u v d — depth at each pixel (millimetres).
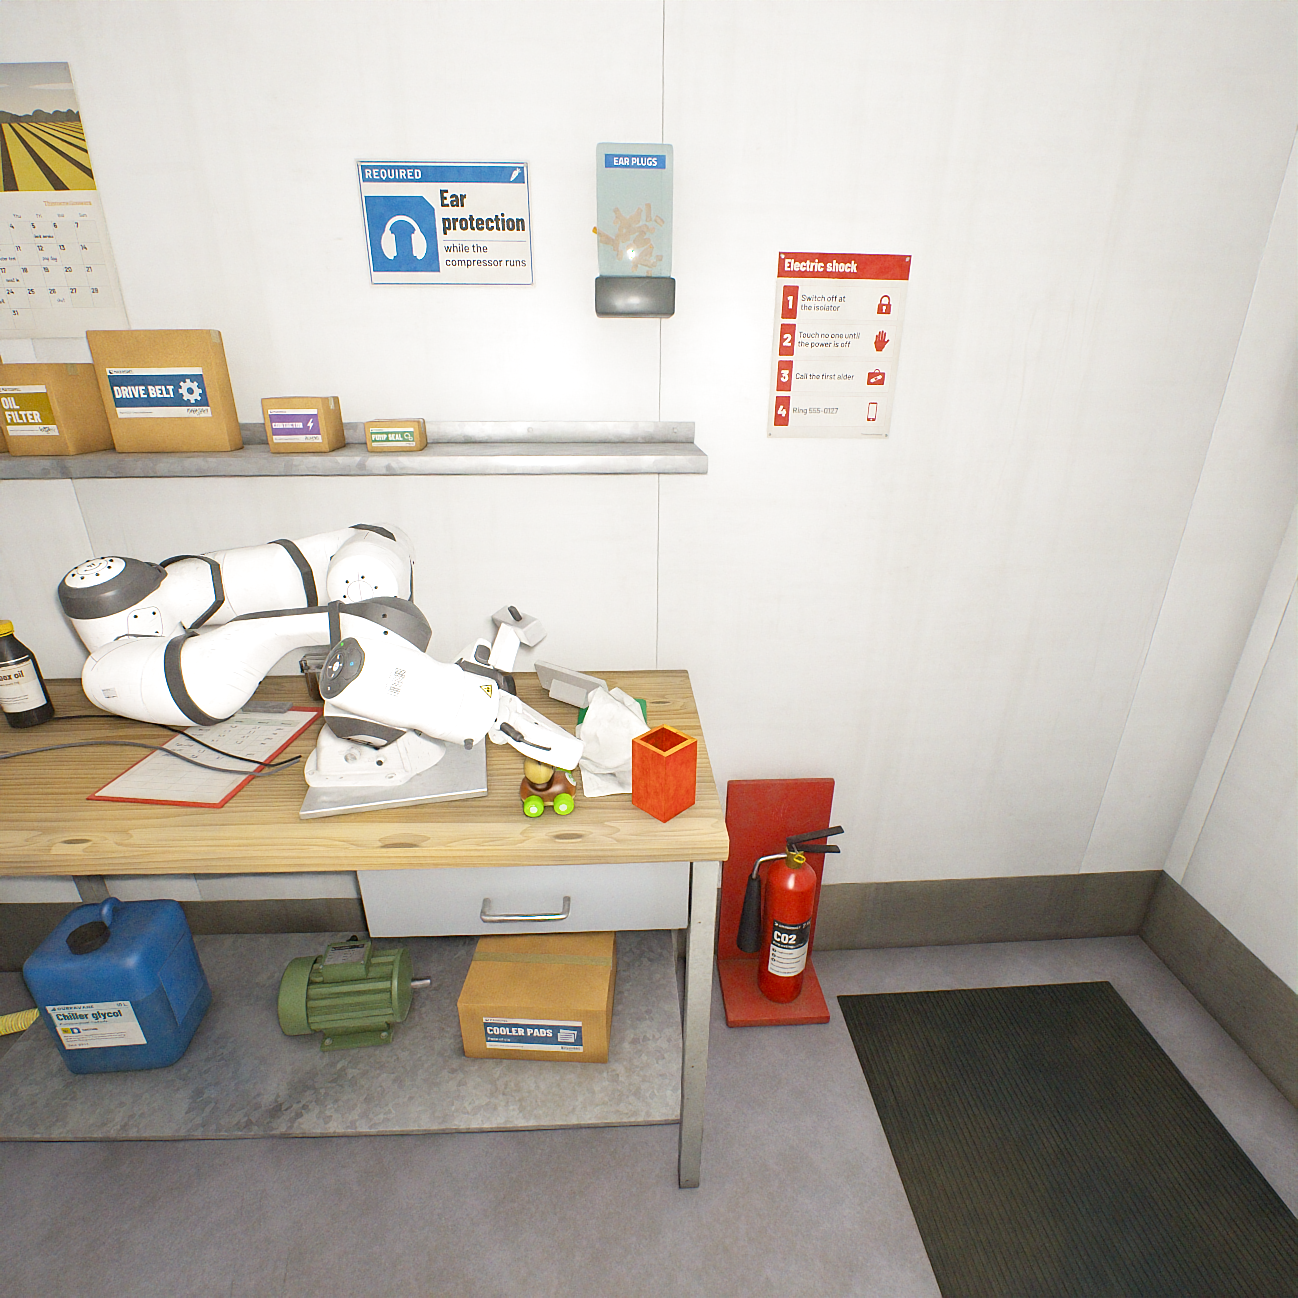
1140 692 1608
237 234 1161
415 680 715
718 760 1618
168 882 1675
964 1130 1410
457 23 1066
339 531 1030
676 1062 1381
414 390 1274
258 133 1107
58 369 1099
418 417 1292
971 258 1235
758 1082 1518
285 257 1179
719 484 1370
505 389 1281
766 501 1388
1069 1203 1277
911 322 1272
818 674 1545
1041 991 1737
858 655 1531
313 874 1686
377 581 912
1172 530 1456
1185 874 1752
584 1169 1345
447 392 1278
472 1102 1299
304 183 1138
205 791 1054
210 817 1002
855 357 1287
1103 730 1643
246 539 1363
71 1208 1254
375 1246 1215
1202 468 1408
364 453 1142
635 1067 1370
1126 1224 1242
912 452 1365
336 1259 1195
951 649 1538
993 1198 1288
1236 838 1602
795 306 1248
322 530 1364
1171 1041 1602
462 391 1279
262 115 1098
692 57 1099
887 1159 1363
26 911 1686
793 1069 1547
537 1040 1356
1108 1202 1279
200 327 1213
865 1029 1637
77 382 1139
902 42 1104
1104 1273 1172
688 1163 1281
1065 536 1449
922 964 1826
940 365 1304
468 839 962
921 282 1246
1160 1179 1315
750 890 1577
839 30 1094
